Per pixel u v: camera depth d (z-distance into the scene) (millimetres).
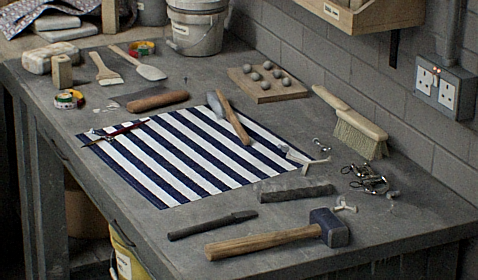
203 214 2184
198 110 2637
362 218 2178
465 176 2241
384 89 2461
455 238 2172
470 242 2264
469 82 2139
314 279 2113
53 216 3039
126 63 2907
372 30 2225
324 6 2283
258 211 2198
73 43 3036
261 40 2976
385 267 2181
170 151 2434
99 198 2322
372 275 2174
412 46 2333
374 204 2231
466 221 2174
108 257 3357
